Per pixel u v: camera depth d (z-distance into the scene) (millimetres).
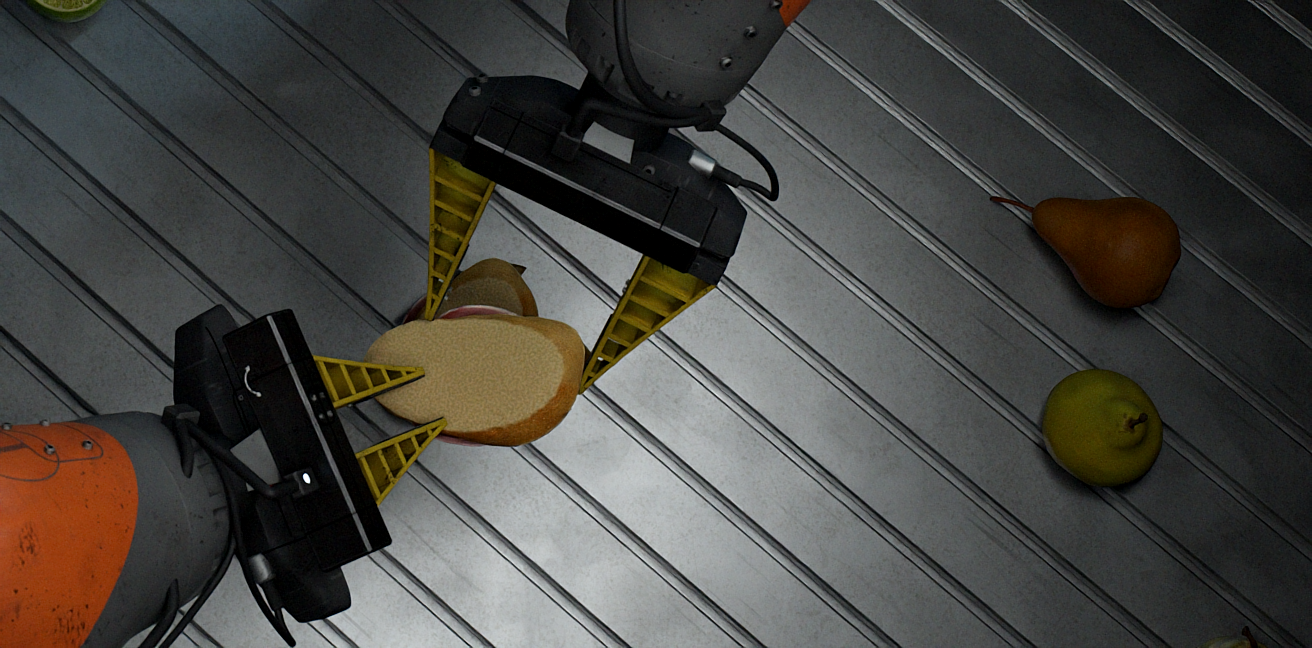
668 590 1847
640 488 1868
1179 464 1879
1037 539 1864
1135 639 1842
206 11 1970
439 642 1833
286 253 1915
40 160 1933
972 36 1974
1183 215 1935
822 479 1884
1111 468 1832
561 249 1921
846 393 1903
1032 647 1842
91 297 1915
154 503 1348
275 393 1401
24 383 1883
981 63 1967
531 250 1919
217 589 1842
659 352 1898
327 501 1388
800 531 1861
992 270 1920
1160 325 1922
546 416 1547
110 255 1913
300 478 1378
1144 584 1853
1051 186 1940
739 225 1491
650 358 1896
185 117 1945
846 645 1837
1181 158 1948
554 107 1491
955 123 1953
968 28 1976
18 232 1929
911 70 1965
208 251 1915
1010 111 1957
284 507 1446
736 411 1898
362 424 1891
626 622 1840
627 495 1866
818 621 1842
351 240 1919
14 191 1926
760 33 1410
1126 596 1851
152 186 1929
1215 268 1935
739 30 1402
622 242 1439
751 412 1892
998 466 1877
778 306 1909
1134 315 1911
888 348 1901
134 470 1351
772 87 1959
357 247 1917
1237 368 1901
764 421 1887
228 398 1454
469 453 1873
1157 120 1969
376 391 1528
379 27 1968
